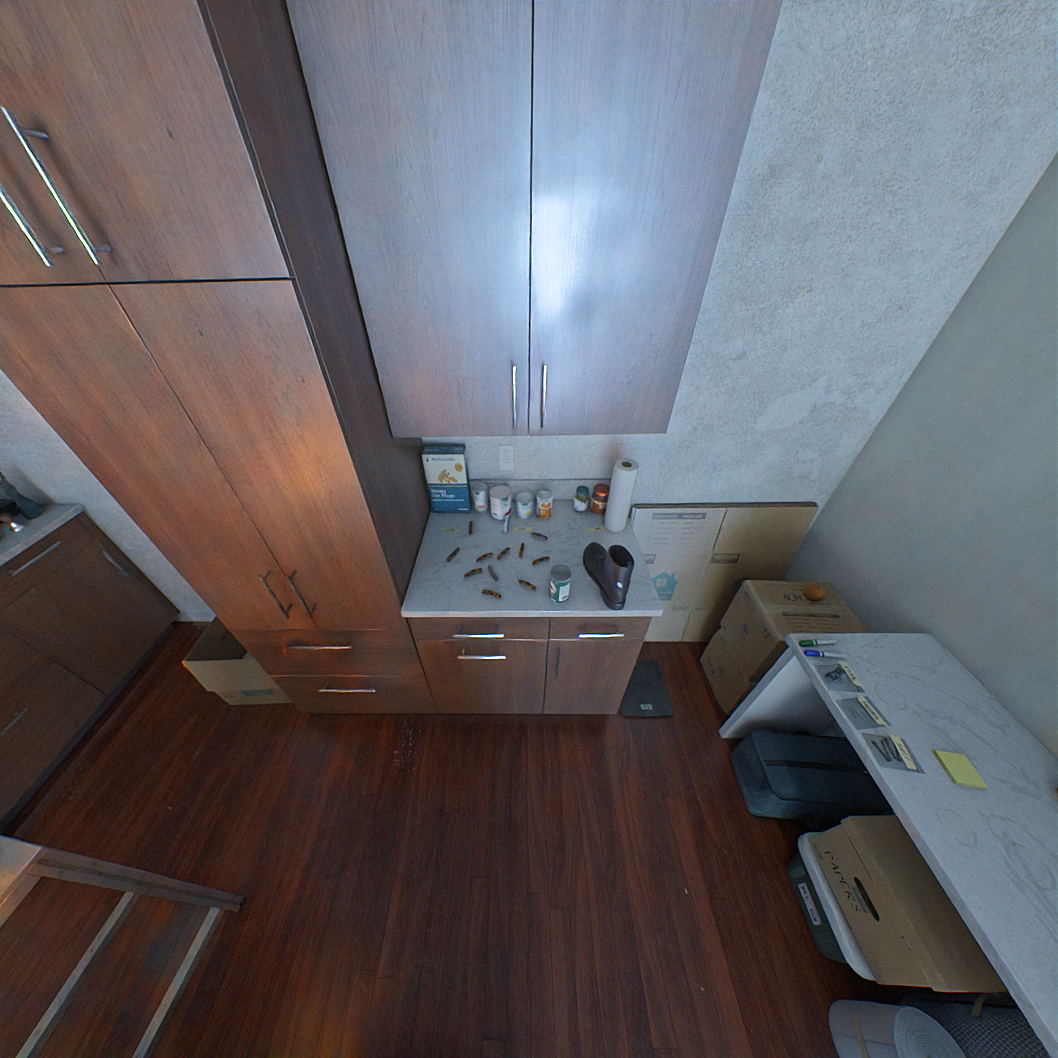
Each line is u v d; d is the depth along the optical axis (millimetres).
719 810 1531
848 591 1572
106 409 800
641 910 1315
